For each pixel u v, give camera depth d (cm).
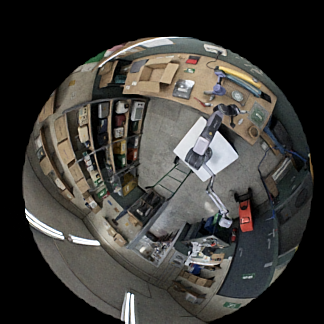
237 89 25.9
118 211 282.5
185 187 239.2
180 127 155.5
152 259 502.4
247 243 103.5
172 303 64.2
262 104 21.2
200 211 259.8
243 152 114.9
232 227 183.1
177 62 29.2
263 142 77.2
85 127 82.8
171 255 241.1
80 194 170.9
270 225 73.1
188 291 87.9
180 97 59.0
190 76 39.1
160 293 107.8
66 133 55.2
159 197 311.7
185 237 285.1
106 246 193.4
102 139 129.8
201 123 78.2
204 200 227.1
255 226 112.3
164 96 64.3
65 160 75.6
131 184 322.2
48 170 48.7
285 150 31.0
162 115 156.7
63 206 117.1
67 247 45.2
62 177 91.6
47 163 42.9
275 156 71.9
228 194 176.4
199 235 266.0
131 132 209.9
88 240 128.7
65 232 67.0
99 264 90.1
